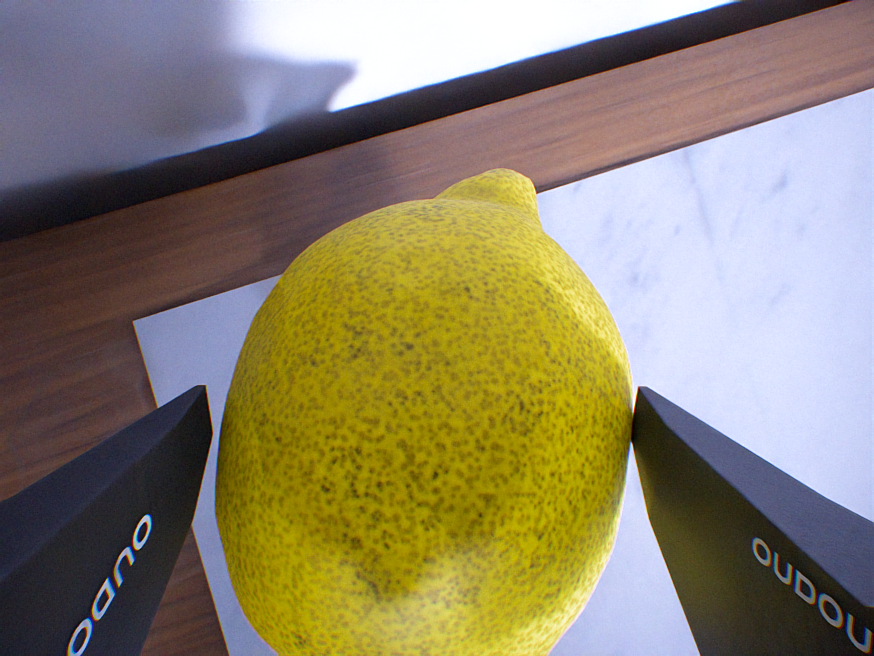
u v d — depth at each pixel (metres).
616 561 0.172
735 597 0.094
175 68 0.167
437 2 0.179
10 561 0.077
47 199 0.197
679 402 0.184
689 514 0.105
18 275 0.177
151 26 0.152
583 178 0.200
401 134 0.198
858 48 0.222
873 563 0.078
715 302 0.192
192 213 0.186
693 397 0.185
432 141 0.198
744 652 0.093
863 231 0.203
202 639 0.159
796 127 0.210
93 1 0.141
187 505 0.115
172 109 0.180
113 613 0.095
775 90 0.214
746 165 0.205
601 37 0.224
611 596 0.169
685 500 0.106
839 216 0.203
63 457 0.166
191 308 0.178
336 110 0.208
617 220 0.196
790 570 0.082
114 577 0.095
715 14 0.237
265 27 0.165
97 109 0.170
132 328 0.176
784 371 0.189
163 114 0.181
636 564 0.172
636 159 0.203
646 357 0.186
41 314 0.175
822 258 0.199
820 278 0.198
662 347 0.187
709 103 0.211
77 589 0.087
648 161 0.202
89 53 0.153
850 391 0.189
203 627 0.160
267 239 0.186
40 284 0.177
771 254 0.198
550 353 0.111
